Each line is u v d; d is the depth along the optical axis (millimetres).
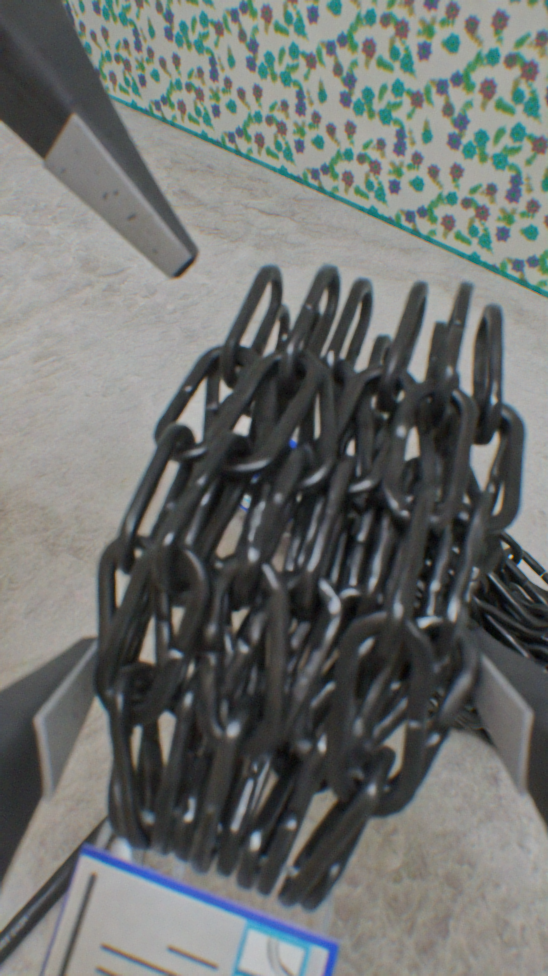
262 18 473
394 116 454
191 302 429
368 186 501
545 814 93
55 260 449
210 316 421
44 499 321
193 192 521
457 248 483
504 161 424
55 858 225
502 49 385
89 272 443
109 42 583
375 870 229
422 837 237
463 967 212
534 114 395
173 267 145
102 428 353
